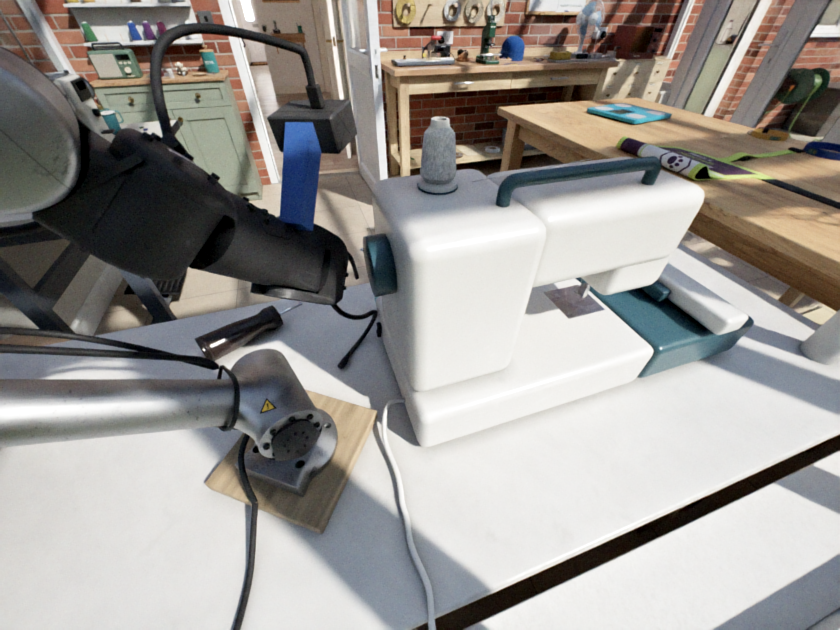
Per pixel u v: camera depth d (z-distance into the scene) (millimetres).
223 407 313
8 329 296
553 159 3708
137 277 1292
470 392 425
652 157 348
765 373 555
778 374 554
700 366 566
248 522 392
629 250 382
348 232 2501
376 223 389
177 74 2340
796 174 947
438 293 310
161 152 189
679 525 1100
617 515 400
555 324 516
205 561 364
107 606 336
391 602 340
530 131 1466
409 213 313
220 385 319
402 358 420
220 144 2546
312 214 323
